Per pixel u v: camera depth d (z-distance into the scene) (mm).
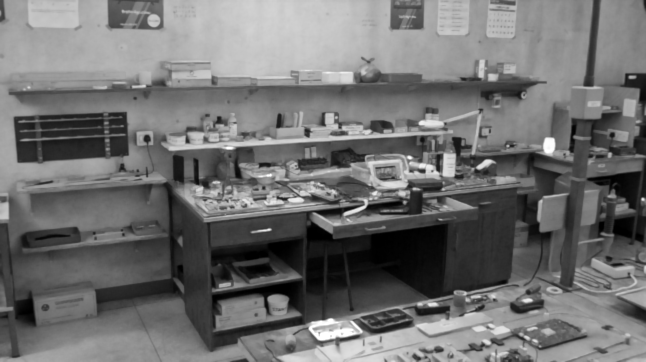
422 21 4793
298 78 4264
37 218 3876
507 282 4467
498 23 5113
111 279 4162
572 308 2218
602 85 5716
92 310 3927
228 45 4177
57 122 3805
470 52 5052
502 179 4304
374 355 1871
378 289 4485
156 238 4240
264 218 3503
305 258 3694
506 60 5231
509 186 4244
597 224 4938
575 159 2424
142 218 4169
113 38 3851
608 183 5661
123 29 3865
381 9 4619
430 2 4790
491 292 2468
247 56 4250
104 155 3970
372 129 4702
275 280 3662
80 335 3702
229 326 3601
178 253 4314
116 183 3788
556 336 1987
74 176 3872
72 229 3962
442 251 4161
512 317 2141
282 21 4306
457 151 4800
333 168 4600
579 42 5554
